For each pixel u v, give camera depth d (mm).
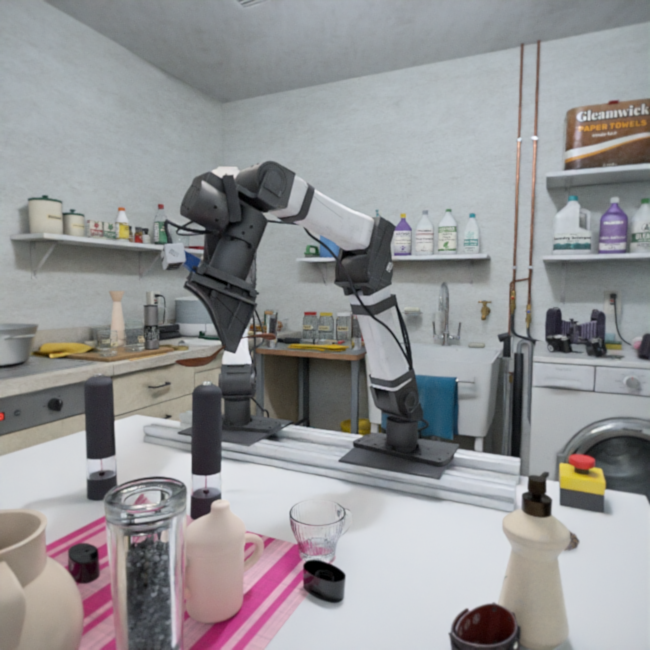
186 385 2165
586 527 763
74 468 1000
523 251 2555
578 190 2428
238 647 505
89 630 528
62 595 420
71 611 422
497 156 2576
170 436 1132
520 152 2528
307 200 750
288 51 2557
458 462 971
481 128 2600
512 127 2536
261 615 554
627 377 1774
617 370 1801
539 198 2505
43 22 2119
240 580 556
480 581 622
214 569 530
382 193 2856
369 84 2844
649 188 2303
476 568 650
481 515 802
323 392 3112
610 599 587
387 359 898
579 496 824
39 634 389
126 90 2544
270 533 740
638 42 2282
